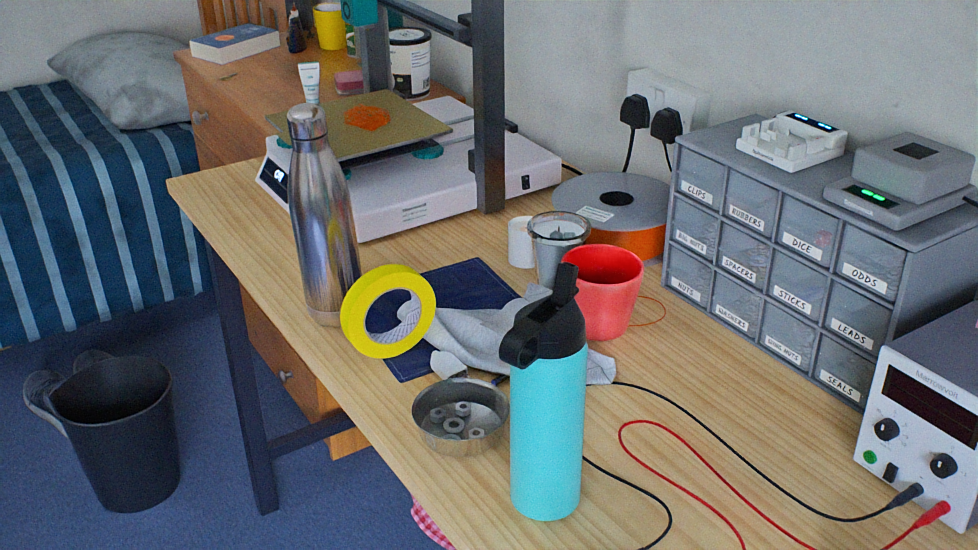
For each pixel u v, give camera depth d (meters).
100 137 2.507
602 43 1.552
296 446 2.010
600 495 0.969
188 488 2.115
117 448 1.928
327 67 2.127
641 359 1.174
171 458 2.056
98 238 2.396
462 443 0.990
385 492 2.097
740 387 1.123
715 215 1.185
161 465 2.025
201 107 2.212
